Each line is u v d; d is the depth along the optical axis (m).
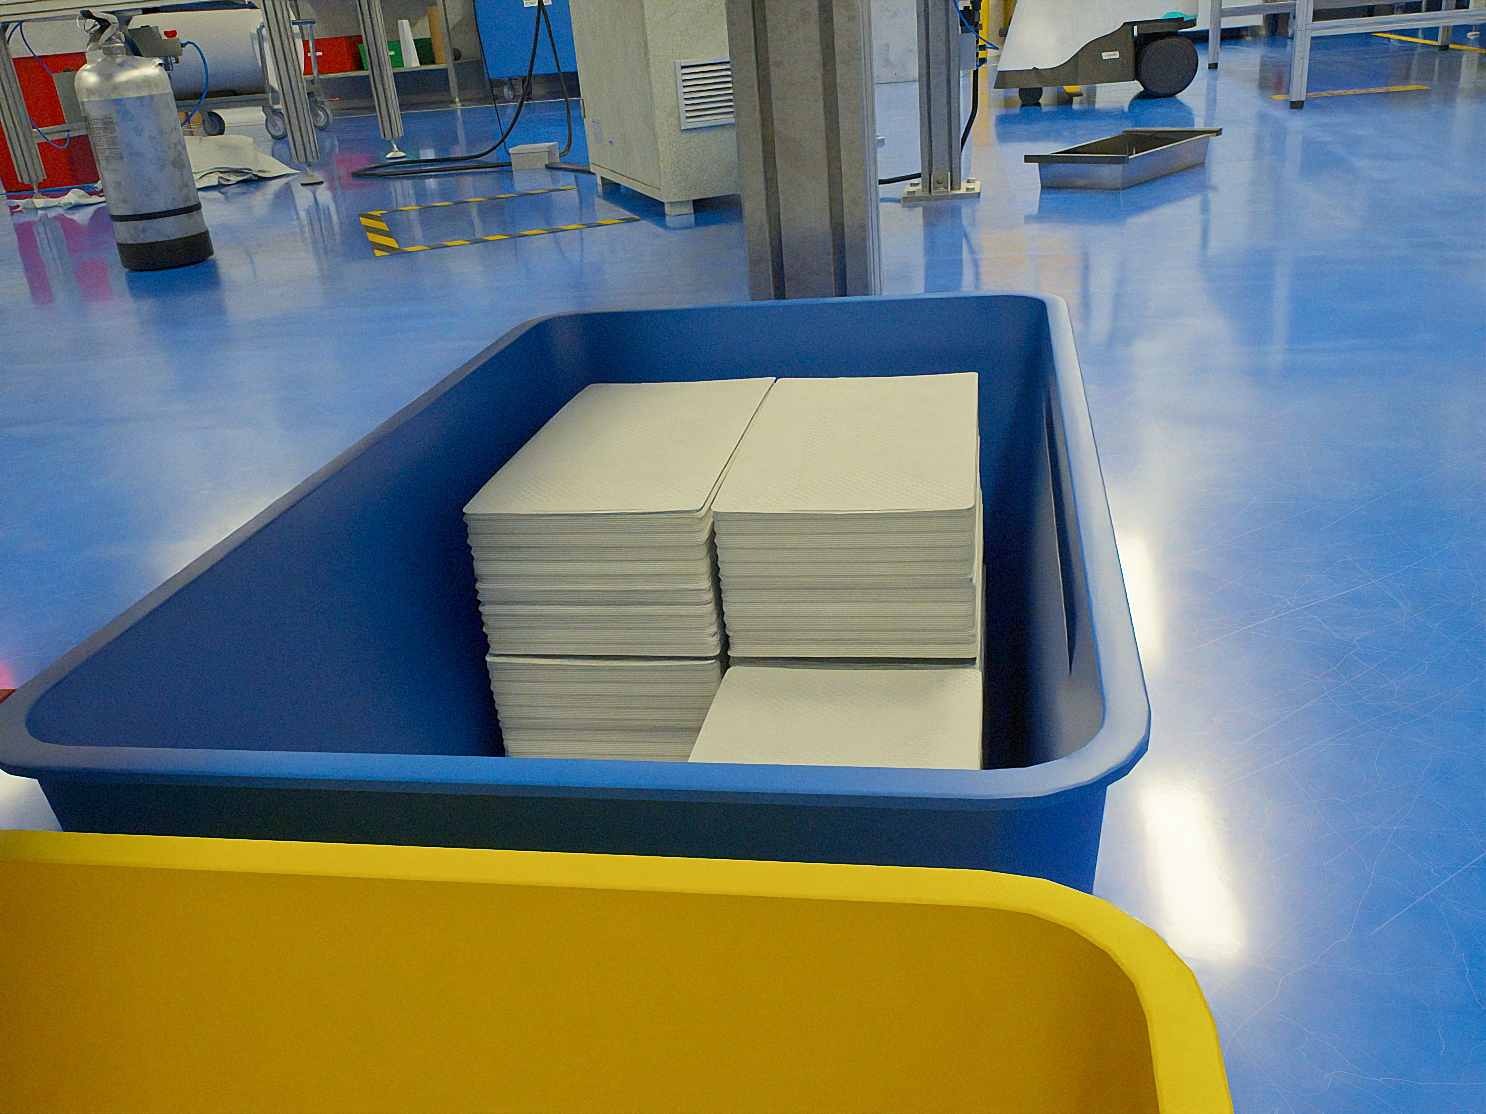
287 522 0.488
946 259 2.078
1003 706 0.783
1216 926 0.599
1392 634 0.835
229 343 1.964
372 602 0.545
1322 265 1.809
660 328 0.759
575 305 2.000
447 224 2.939
